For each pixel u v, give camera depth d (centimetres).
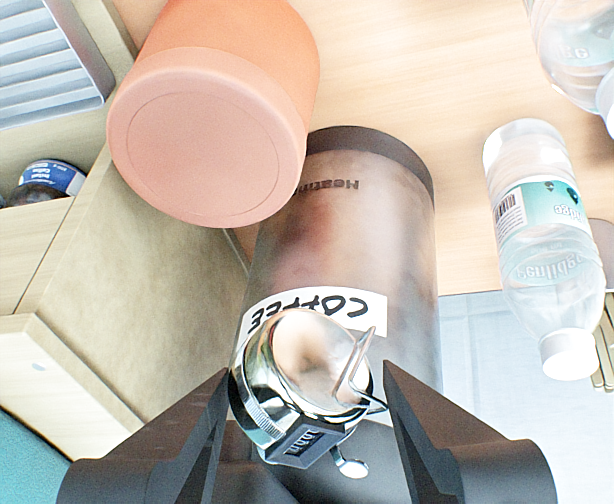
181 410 16.8
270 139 36.0
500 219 41.5
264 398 17.2
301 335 18.5
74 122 49.4
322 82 45.9
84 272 36.8
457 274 60.2
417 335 37.1
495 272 59.4
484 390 64.3
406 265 40.1
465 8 40.5
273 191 39.0
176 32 36.4
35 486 38.3
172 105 35.0
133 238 42.4
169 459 14.3
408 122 47.7
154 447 14.9
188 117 35.5
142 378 41.4
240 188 39.2
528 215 39.3
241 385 17.9
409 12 41.1
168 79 33.6
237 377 18.2
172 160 38.1
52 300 33.8
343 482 29.4
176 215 41.6
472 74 44.0
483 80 44.3
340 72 45.1
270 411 17.2
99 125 49.4
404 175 46.3
